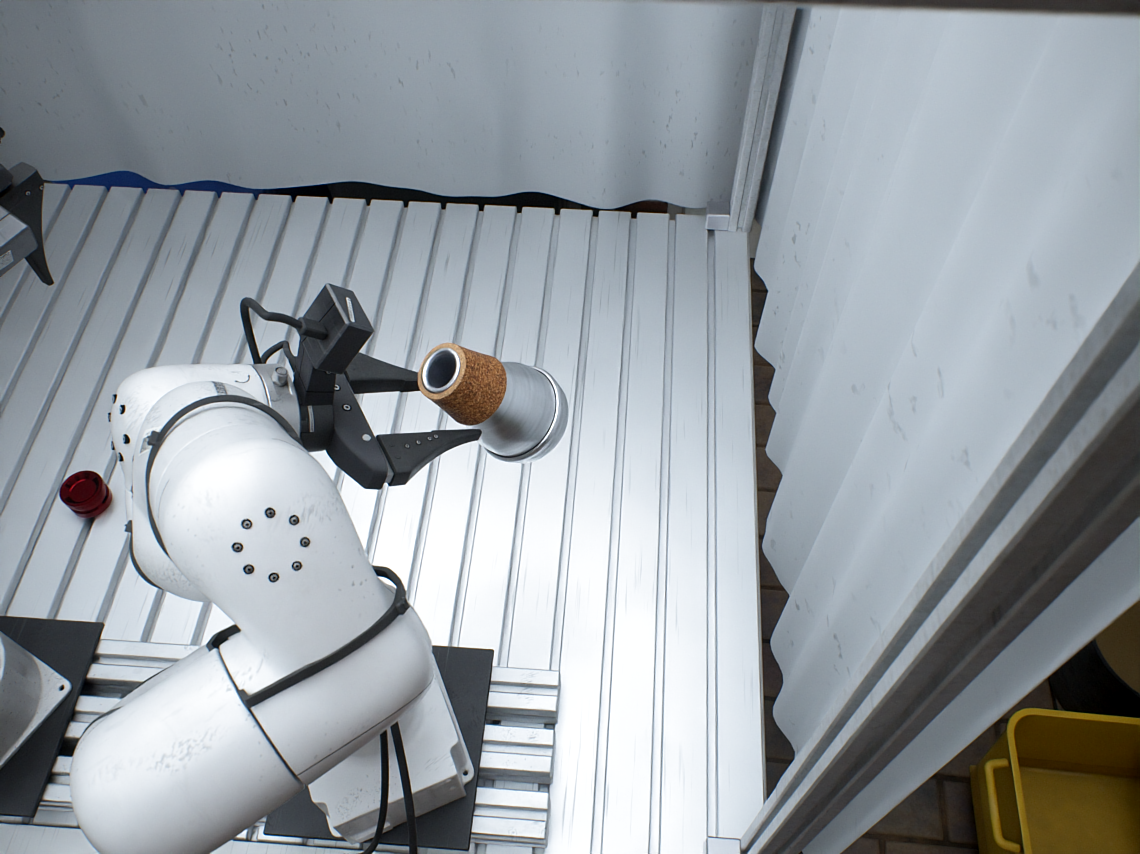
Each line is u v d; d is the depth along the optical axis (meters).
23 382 1.157
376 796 0.778
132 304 1.227
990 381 0.445
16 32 1.163
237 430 0.457
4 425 1.123
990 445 0.461
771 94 1.098
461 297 1.225
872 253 0.644
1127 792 1.652
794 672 0.842
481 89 1.177
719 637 0.974
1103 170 0.347
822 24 0.924
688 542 1.033
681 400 1.133
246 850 0.873
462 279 1.240
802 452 0.849
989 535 0.340
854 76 0.811
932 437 0.513
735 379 1.149
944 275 0.506
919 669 0.401
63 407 1.137
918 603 0.394
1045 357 0.404
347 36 1.141
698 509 1.054
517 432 0.771
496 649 0.970
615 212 1.303
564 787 0.897
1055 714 1.490
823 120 0.872
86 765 0.429
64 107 1.257
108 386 1.153
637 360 1.166
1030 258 0.405
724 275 1.239
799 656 0.866
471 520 1.063
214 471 0.421
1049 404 0.284
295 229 1.291
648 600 0.997
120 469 1.089
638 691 0.945
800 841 0.701
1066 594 0.379
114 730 0.435
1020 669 0.422
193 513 0.417
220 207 1.315
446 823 0.837
